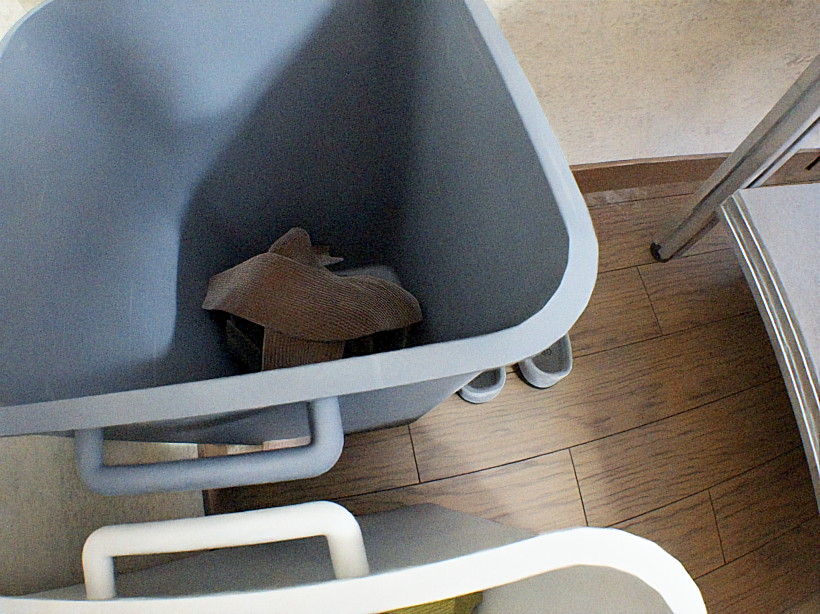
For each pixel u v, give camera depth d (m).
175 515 0.422
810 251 0.442
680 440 0.587
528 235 0.183
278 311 0.459
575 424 0.603
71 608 0.103
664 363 0.631
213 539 0.135
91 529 0.283
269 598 0.107
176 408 0.127
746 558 0.513
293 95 0.369
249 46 0.313
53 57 0.254
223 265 0.583
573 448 0.590
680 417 0.599
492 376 0.615
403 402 0.261
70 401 0.128
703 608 0.101
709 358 0.632
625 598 0.130
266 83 0.350
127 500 0.344
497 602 0.347
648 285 0.680
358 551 0.135
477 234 0.257
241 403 0.128
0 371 0.195
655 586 0.105
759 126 0.414
